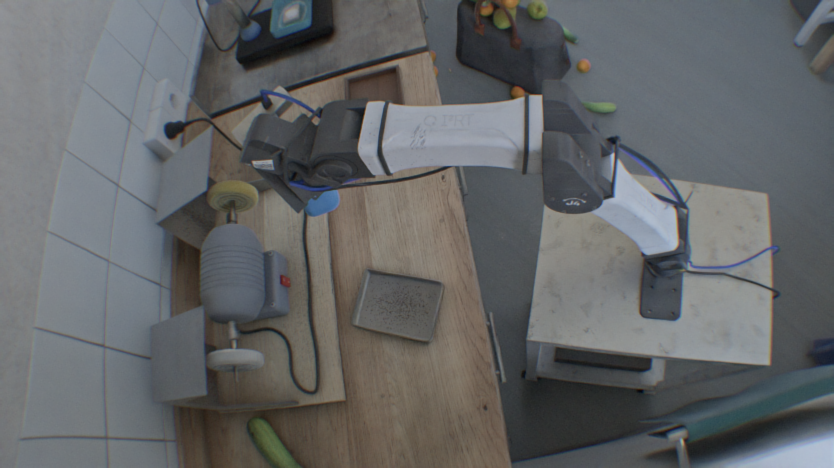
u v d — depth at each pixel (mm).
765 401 597
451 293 861
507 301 1740
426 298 862
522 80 1958
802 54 1836
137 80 864
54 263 584
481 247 1833
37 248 557
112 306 702
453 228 904
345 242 939
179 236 851
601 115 1928
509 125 441
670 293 732
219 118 1140
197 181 741
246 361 719
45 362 526
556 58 1808
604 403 1542
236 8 1086
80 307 623
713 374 867
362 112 498
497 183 1912
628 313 746
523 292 1740
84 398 581
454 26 2261
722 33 1962
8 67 541
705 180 1737
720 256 742
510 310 1726
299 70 1136
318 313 874
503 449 748
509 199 1878
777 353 1447
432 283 869
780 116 1755
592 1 2166
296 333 869
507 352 1675
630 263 774
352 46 1128
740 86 1845
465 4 1855
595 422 1525
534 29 1733
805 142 1689
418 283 875
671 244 605
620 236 793
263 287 808
